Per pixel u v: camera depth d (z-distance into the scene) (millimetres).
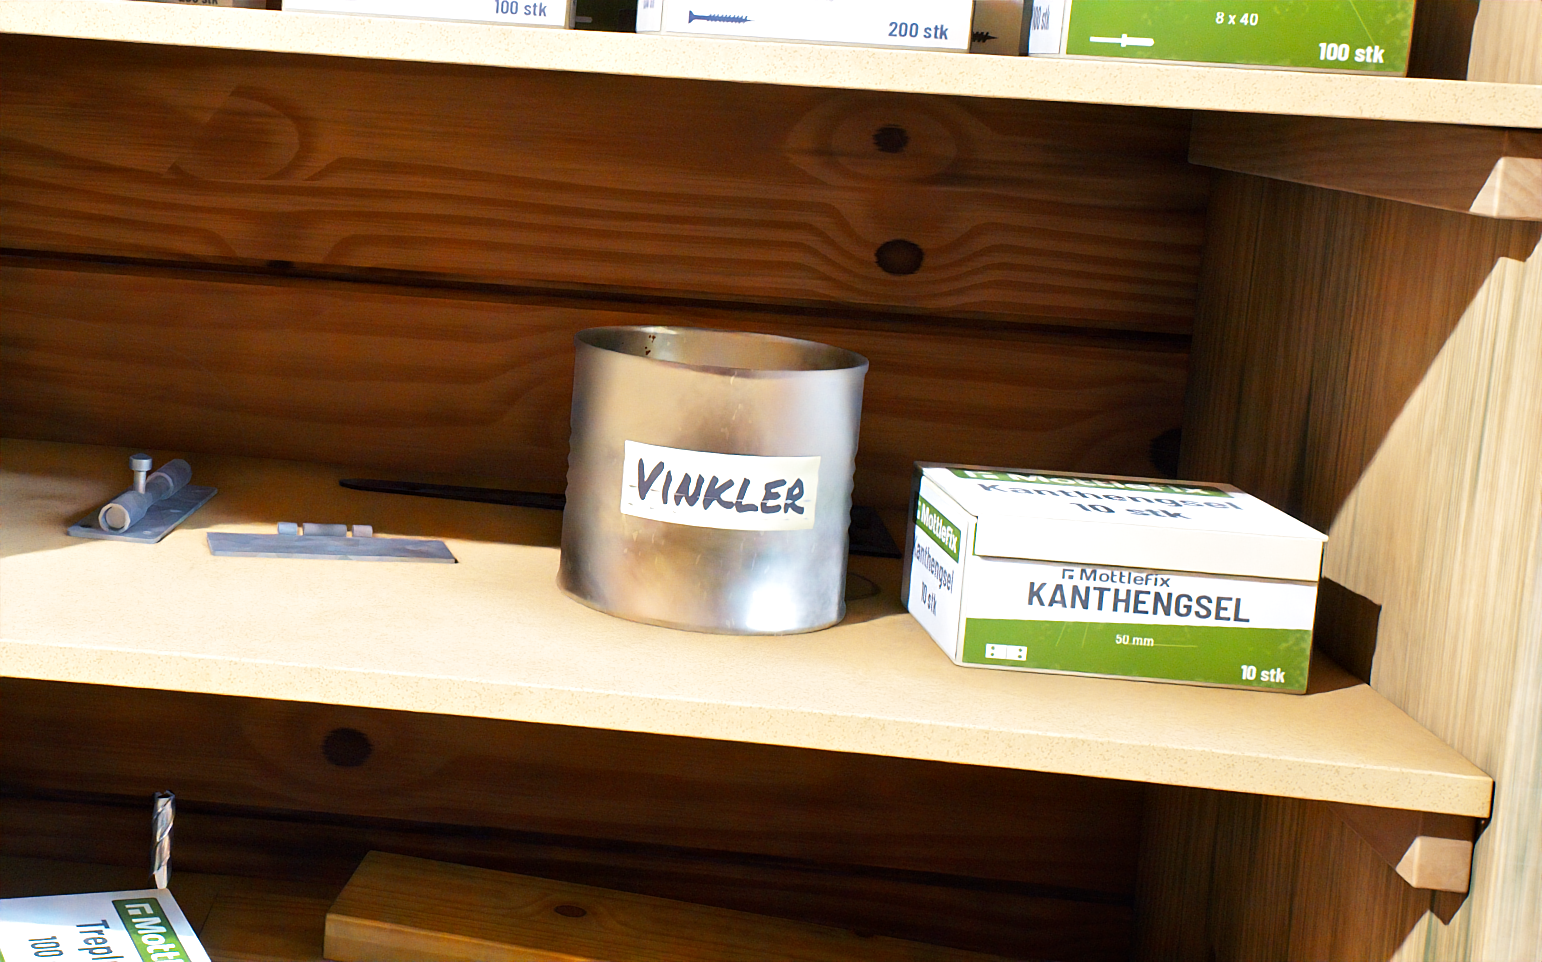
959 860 990
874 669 715
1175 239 953
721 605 743
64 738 1017
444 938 862
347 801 1010
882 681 702
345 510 895
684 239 969
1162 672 723
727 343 831
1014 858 988
